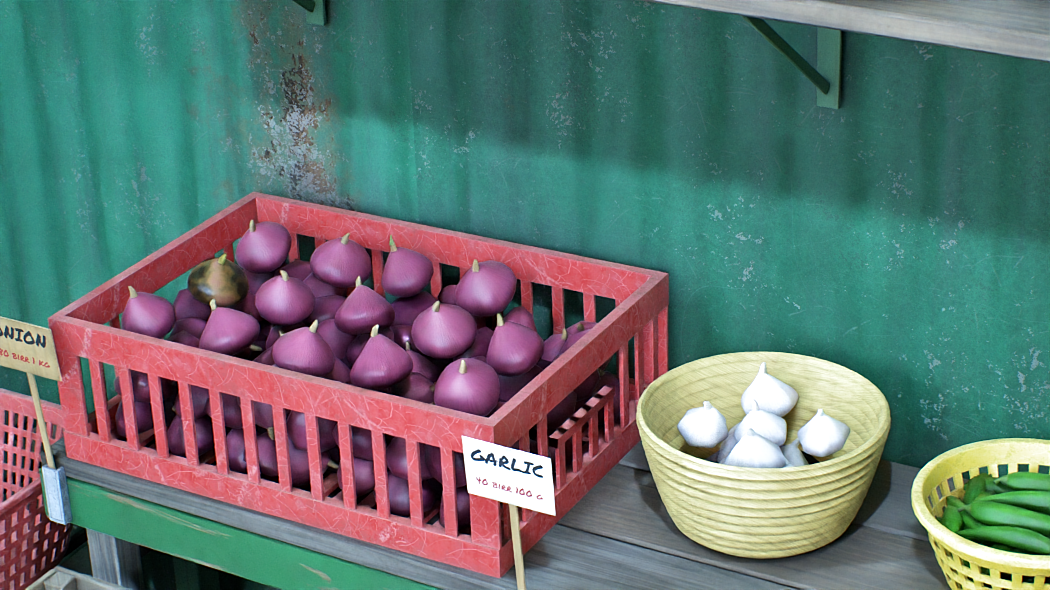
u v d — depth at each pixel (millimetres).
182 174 2631
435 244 2409
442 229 2409
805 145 2178
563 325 2376
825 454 2084
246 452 2180
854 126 2150
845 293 2231
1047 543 1946
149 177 2648
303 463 2183
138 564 2412
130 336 2198
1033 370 2152
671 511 2104
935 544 1999
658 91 2241
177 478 2242
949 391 2207
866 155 2149
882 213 2166
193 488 2236
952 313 2170
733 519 2042
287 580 2209
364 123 2450
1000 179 2093
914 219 2159
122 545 2381
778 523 2036
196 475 2226
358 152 2469
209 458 2276
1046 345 2137
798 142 2181
